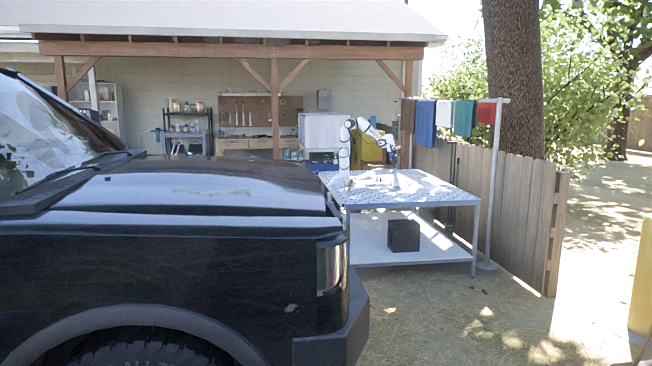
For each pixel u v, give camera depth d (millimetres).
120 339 1667
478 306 3614
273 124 6274
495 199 4443
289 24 8921
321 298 1692
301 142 8204
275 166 2823
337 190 4369
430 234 4771
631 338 3126
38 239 1486
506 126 4890
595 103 6335
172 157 3011
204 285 1605
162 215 1707
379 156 7983
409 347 3026
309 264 1651
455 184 5355
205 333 1606
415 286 3989
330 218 1828
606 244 5122
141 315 1562
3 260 1481
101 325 1541
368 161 7858
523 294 3833
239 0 10617
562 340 3108
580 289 3929
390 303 3666
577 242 5190
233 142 8533
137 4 9641
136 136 8872
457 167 5074
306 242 1632
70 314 1551
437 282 4072
